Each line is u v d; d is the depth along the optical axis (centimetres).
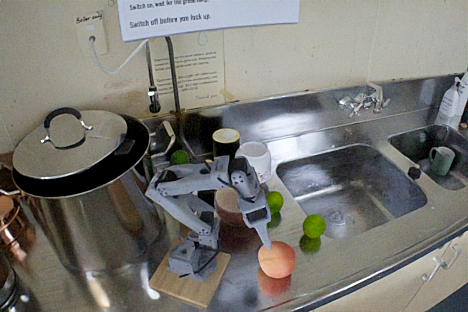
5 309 56.7
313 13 88.5
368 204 107.3
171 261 61.3
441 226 74.6
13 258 68.2
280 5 63.9
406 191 93.7
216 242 63.0
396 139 114.1
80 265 64.3
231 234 76.2
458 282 125.3
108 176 59.6
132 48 77.6
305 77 100.8
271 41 89.7
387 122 119.2
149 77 80.3
